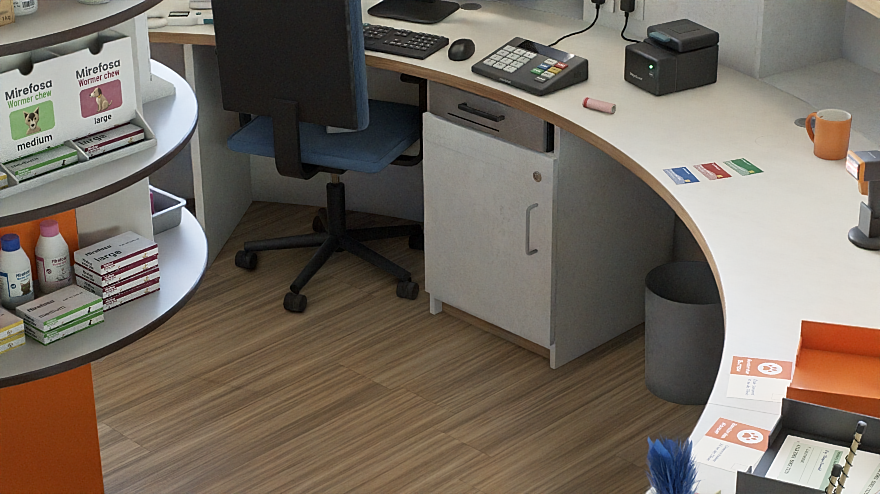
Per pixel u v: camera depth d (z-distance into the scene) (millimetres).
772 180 3966
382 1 5093
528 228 4546
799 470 2899
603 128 4251
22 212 3047
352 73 4660
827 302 3440
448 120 4702
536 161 4502
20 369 3174
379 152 4869
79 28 2998
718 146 4145
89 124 3253
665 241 4916
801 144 4151
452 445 4392
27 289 3369
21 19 3035
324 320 4984
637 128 4249
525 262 4647
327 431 4456
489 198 4668
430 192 4826
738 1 4536
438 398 4596
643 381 4664
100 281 3342
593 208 4635
